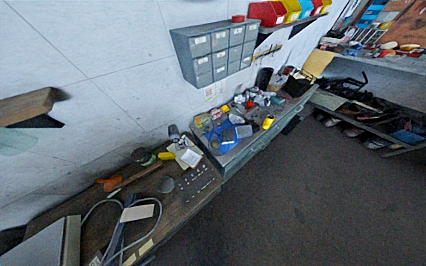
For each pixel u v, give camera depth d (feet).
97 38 1.002
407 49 3.822
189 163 1.995
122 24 1.041
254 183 4.381
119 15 0.997
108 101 1.355
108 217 1.664
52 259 1.235
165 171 2.069
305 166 4.716
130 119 1.672
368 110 5.288
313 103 5.814
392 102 5.138
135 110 1.633
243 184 4.375
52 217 1.693
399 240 3.246
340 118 5.630
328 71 6.262
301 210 3.783
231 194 4.174
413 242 3.209
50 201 1.705
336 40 4.123
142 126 1.880
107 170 2.007
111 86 1.281
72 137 1.359
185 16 1.298
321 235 3.380
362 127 4.824
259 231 3.495
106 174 2.051
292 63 4.286
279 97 2.961
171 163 2.165
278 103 2.926
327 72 6.316
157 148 2.396
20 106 0.812
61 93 1.076
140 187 1.911
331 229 3.454
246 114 2.677
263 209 3.845
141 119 1.786
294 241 3.324
